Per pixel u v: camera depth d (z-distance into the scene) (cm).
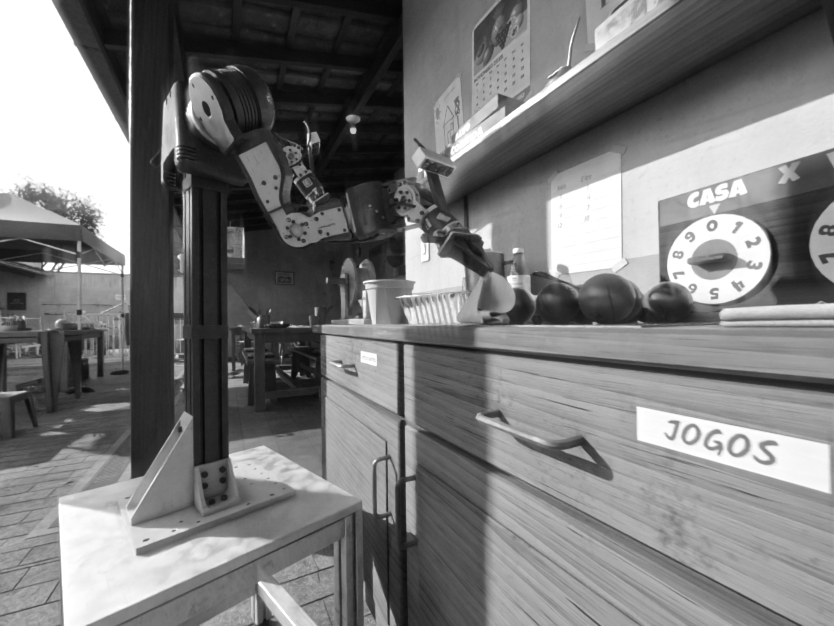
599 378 33.0
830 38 55.4
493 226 127.0
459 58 144.6
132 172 147.1
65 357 432.5
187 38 233.9
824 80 56.1
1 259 529.7
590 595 33.5
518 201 116.1
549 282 105.2
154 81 151.1
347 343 101.8
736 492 24.1
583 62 69.8
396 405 72.7
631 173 83.6
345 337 104.1
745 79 64.8
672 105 75.7
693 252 62.2
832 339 19.4
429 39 165.7
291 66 290.8
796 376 20.7
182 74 227.8
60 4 184.5
